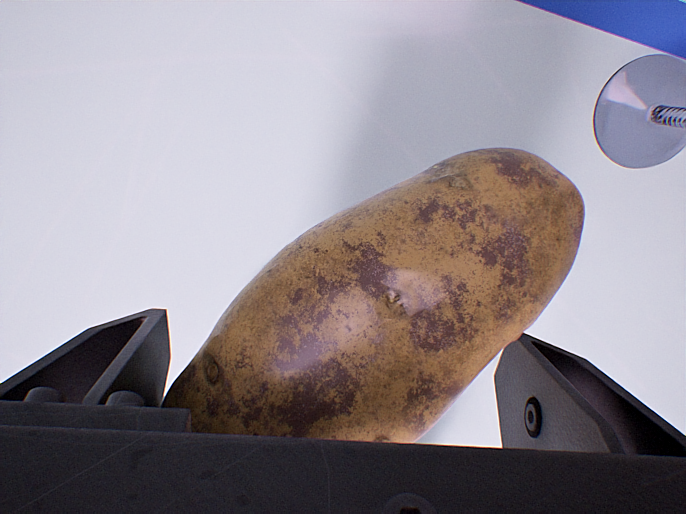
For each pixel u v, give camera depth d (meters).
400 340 0.101
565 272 0.114
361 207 0.112
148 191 0.338
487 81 0.336
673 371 0.411
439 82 0.334
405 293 0.101
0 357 0.362
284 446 0.053
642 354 0.404
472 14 0.324
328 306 0.103
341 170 0.345
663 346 0.403
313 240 0.110
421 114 0.339
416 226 0.104
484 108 0.341
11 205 0.334
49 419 0.057
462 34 0.327
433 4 0.321
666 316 0.396
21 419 0.057
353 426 0.103
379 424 0.104
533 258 0.107
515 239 0.106
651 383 0.412
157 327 0.113
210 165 0.337
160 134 0.329
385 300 0.101
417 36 0.325
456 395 0.111
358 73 0.328
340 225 0.110
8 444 0.050
